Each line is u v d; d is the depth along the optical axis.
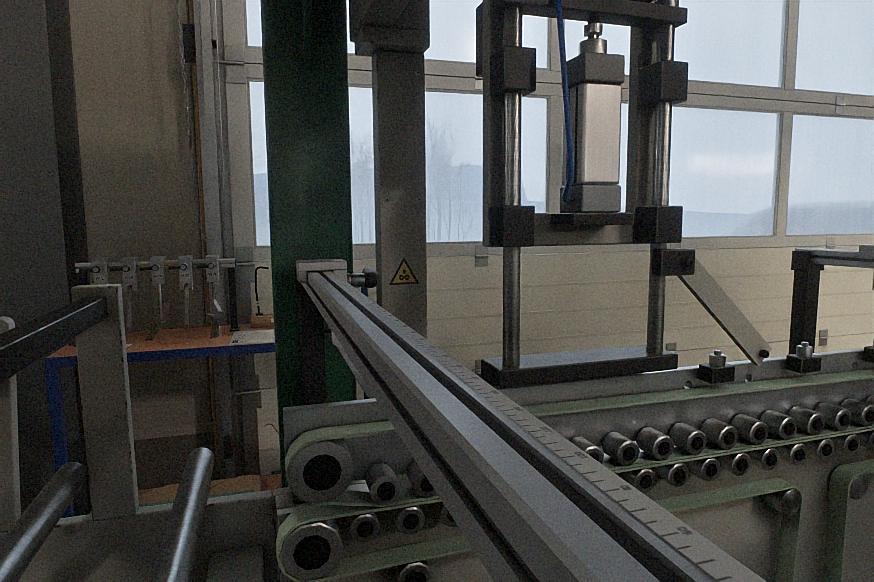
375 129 0.868
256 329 2.003
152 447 2.358
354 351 0.359
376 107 0.854
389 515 0.589
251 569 0.848
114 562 0.852
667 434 0.683
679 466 0.653
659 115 0.597
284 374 0.921
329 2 0.876
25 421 1.944
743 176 2.866
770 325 3.015
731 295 2.915
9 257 1.875
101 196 2.198
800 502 0.719
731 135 2.816
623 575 0.102
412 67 0.855
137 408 2.324
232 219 2.169
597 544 0.112
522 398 0.619
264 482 2.138
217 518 0.890
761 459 0.691
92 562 0.843
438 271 2.435
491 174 0.575
